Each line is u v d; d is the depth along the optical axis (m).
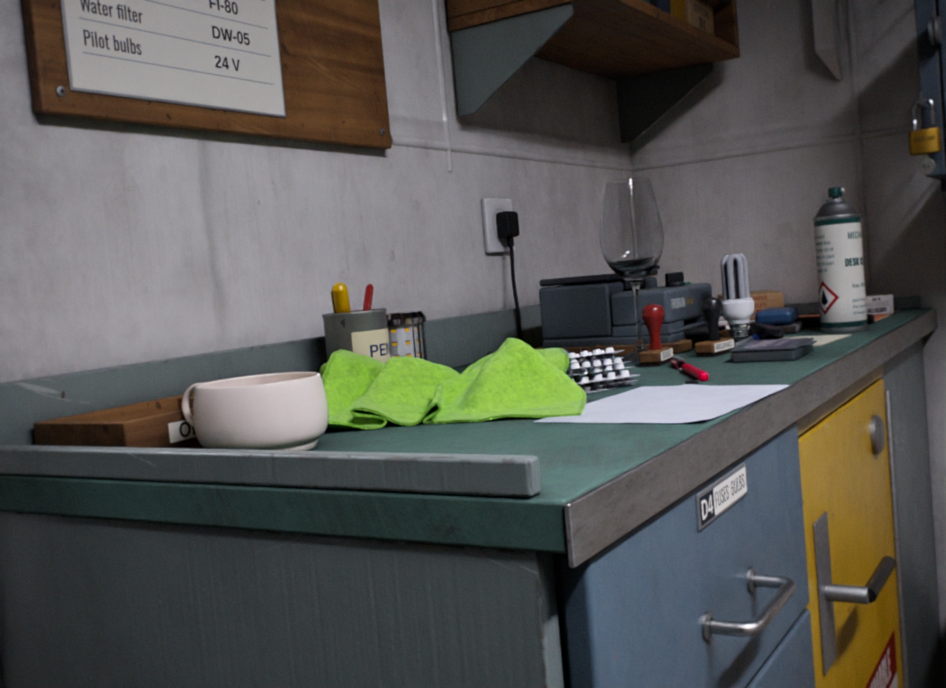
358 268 1.279
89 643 0.772
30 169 0.890
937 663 1.773
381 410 0.892
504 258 1.595
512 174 1.629
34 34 0.882
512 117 1.638
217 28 1.065
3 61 0.873
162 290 1.009
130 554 0.737
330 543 0.635
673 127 2.001
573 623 0.574
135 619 0.741
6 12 0.877
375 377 0.999
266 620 0.671
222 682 0.699
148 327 0.993
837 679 1.104
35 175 0.894
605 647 0.580
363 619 0.626
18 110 0.883
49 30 0.894
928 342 1.793
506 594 0.569
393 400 0.929
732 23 1.850
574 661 0.576
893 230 1.806
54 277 0.906
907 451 1.606
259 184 1.134
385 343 1.126
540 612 0.559
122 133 0.976
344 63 1.248
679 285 1.441
